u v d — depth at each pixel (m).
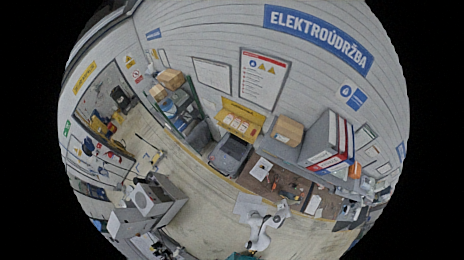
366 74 0.201
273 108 0.792
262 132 1.142
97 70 0.596
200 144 1.690
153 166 2.064
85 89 0.452
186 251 0.886
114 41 0.645
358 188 0.389
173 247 0.822
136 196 0.792
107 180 1.092
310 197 1.035
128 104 3.038
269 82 0.653
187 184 1.956
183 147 2.456
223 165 1.377
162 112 0.985
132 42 1.000
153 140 2.526
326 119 0.471
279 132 0.645
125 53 1.000
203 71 0.930
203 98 1.328
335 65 0.321
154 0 0.388
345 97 0.376
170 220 1.332
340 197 0.870
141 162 2.123
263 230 0.553
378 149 0.260
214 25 0.518
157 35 0.821
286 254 0.765
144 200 0.792
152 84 1.814
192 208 1.647
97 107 2.050
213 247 1.078
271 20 0.354
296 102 0.638
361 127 0.362
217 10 0.419
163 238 0.938
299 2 0.205
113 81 2.532
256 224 0.750
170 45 0.874
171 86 1.005
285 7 0.262
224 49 0.643
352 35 0.149
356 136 0.426
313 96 0.527
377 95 0.185
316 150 0.446
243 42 0.536
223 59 0.715
